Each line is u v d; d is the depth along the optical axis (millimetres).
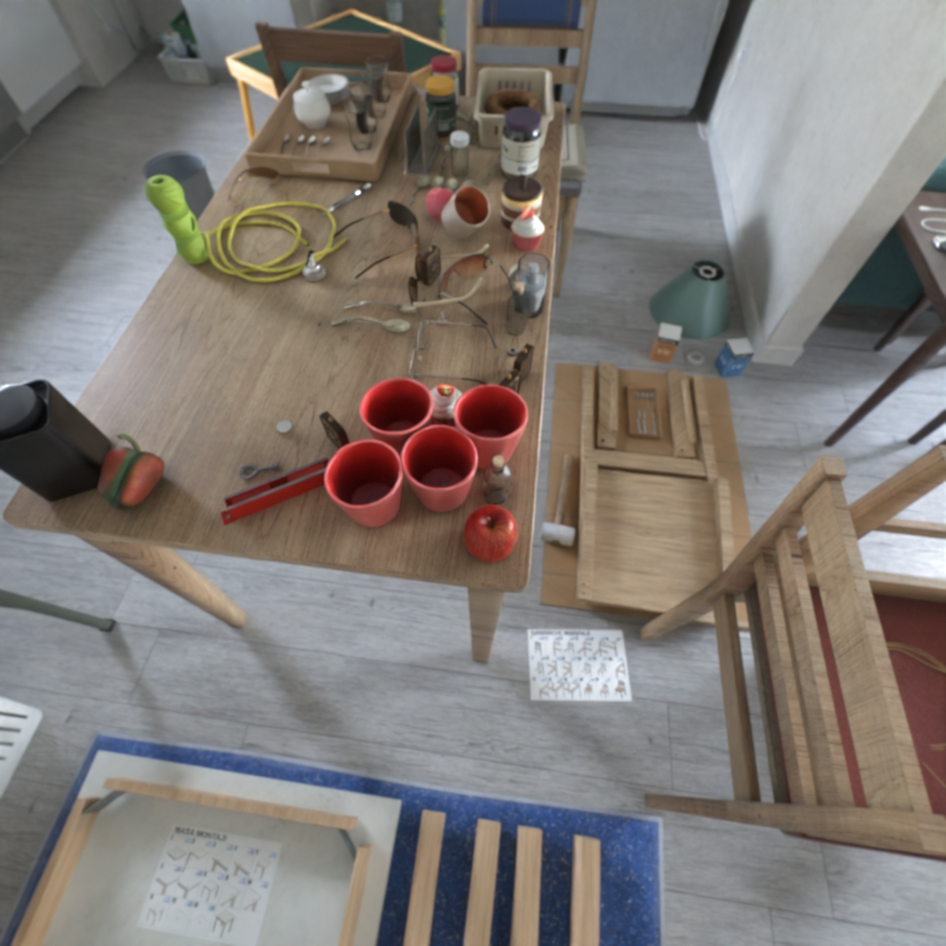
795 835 807
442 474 800
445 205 1080
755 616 983
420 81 2362
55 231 2369
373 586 1487
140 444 842
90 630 1428
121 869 1133
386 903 1116
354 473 764
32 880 1141
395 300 1016
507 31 1739
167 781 1218
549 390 1860
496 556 696
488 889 1088
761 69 2170
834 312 2057
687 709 1313
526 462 818
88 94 3055
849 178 1469
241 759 1260
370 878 1121
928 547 1535
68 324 2054
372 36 1424
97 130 2837
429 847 1126
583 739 1280
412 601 1464
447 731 1291
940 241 1386
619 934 1086
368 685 1349
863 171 1409
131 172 2619
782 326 1782
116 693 1344
